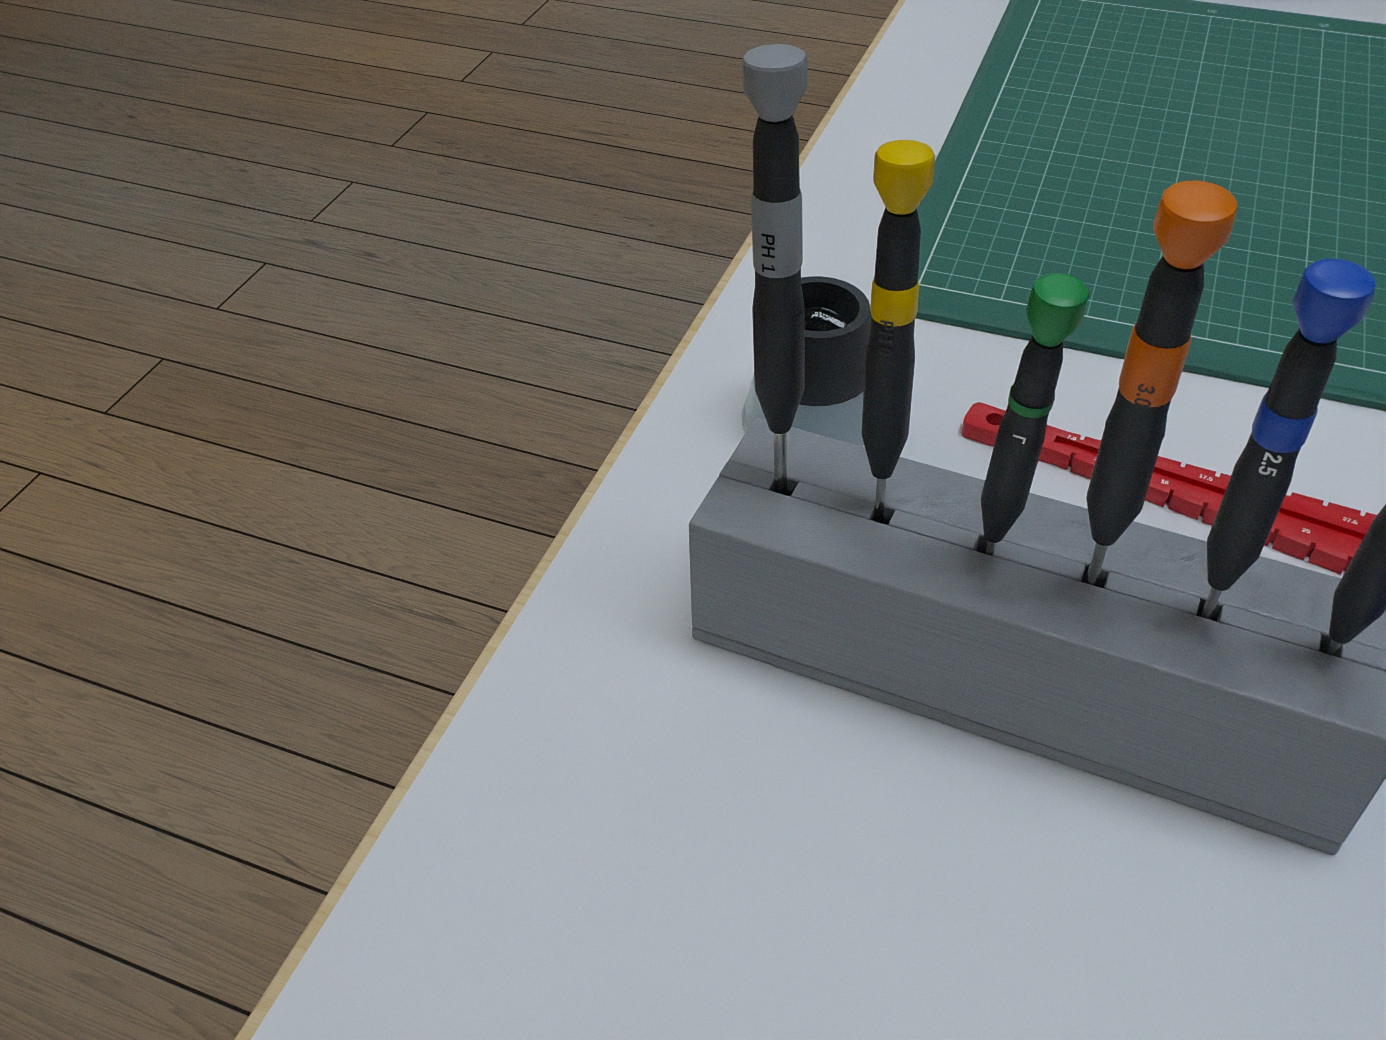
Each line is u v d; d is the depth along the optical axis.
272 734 1.243
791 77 0.251
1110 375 0.421
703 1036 0.271
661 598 0.358
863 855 0.300
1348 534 0.363
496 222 1.872
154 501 1.476
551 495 1.466
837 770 0.317
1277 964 0.279
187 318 1.725
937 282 0.455
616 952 0.285
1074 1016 0.272
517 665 0.343
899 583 0.300
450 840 0.306
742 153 1.992
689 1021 0.274
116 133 2.088
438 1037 0.273
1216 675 0.279
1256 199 0.488
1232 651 0.283
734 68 2.192
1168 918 0.287
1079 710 0.301
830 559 0.306
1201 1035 0.269
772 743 0.323
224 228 1.879
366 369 1.638
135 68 2.250
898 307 0.273
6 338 1.704
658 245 1.819
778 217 0.271
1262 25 0.590
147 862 1.148
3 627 1.348
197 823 1.175
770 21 2.317
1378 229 0.471
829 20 2.313
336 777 1.206
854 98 0.558
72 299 1.763
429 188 1.943
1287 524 0.364
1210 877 0.294
